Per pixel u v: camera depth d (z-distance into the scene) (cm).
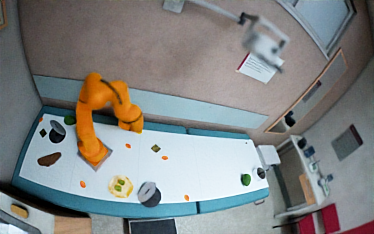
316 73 82.7
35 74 56.0
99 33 52.1
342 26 48.4
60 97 73.9
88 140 53.3
